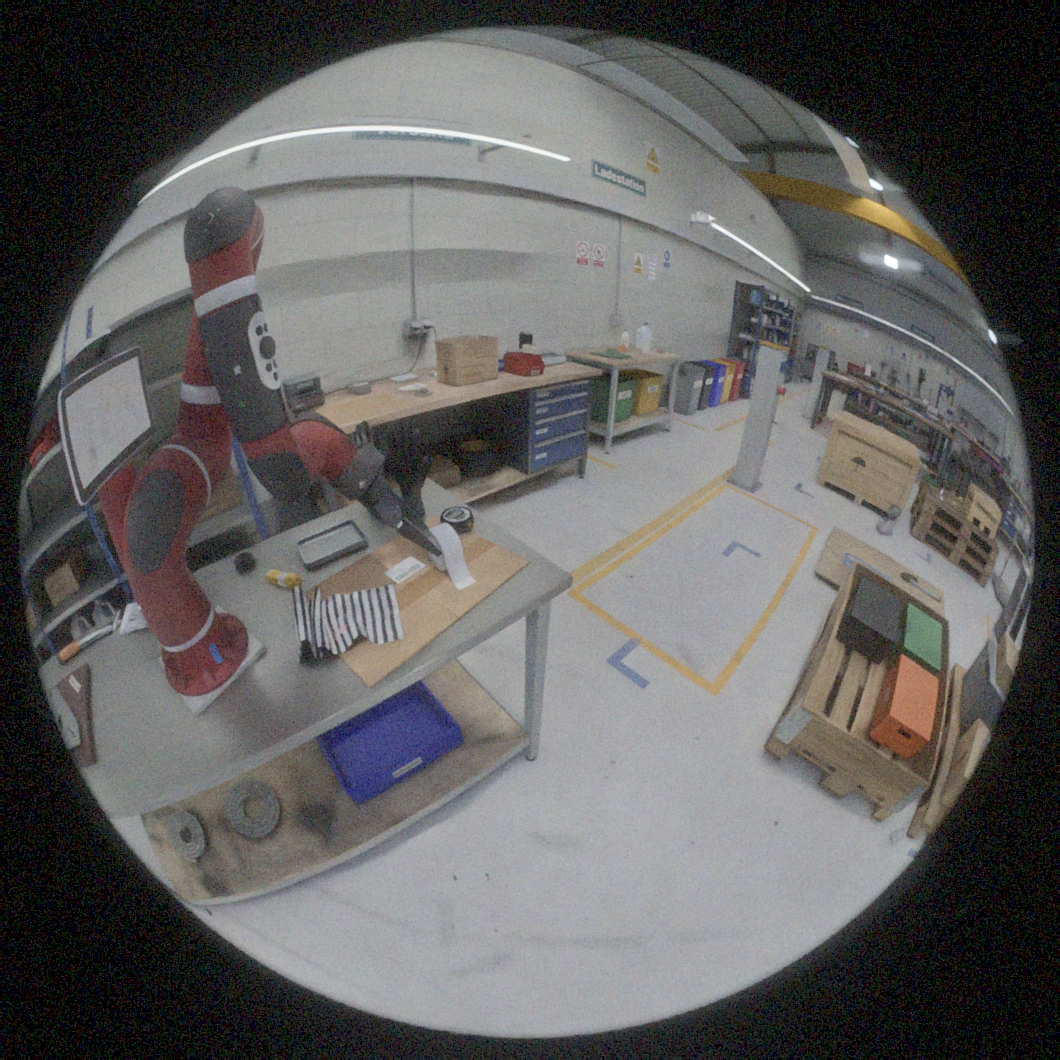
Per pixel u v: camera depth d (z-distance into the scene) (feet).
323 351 6.847
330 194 5.104
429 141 5.512
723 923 2.290
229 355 1.174
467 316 8.654
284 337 6.151
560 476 10.456
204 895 1.485
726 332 17.837
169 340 4.483
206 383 1.544
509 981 1.948
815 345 27.655
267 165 3.781
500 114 5.859
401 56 3.029
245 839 2.418
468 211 7.167
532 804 3.850
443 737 3.473
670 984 1.657
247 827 2.547
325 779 3.253
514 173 7.197
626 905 2.743
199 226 0.778
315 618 2.107
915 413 11.210
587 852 3.334
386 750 3.607
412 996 1.563
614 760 4.304
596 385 11.424
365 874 2.934
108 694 1.415
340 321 6.774
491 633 2.346
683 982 1.632
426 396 6.634
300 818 2.821
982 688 2.513
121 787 0.915
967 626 5.070
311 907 2.385
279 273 5.413
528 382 7.490
